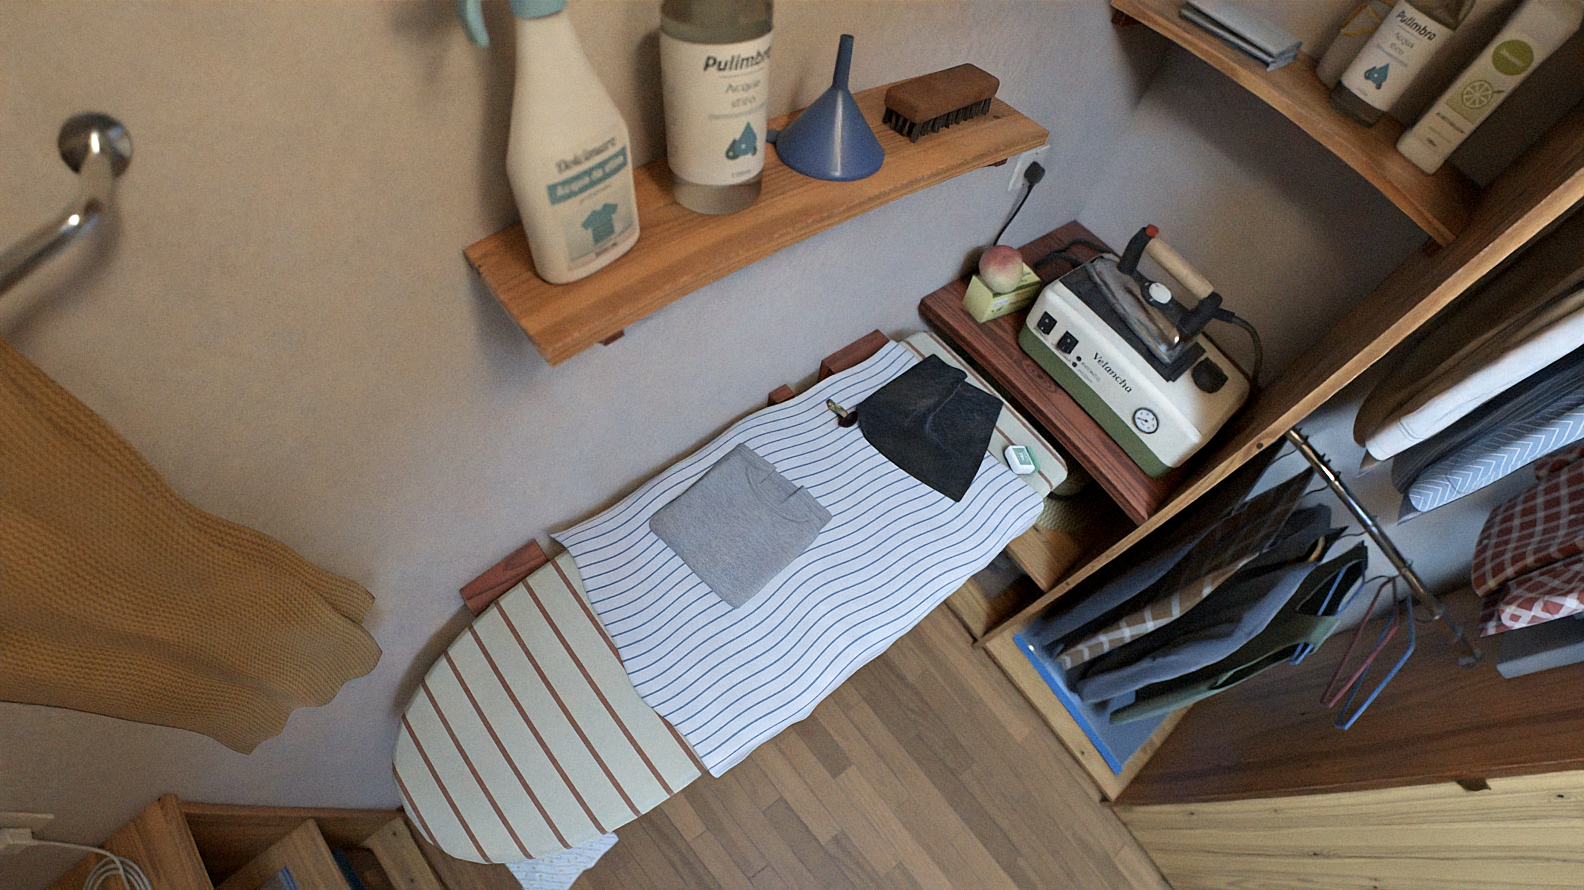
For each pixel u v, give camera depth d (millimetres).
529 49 280
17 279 182
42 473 245
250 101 261
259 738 602
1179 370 856
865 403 966
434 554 773
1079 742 1564
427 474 650
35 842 522
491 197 436
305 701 603
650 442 918
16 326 247
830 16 463
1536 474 591
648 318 690
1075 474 1313
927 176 514
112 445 294
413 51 302
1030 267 1137
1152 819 1347
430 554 767
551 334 422
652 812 1550
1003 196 949
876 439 943
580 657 814
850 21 480
